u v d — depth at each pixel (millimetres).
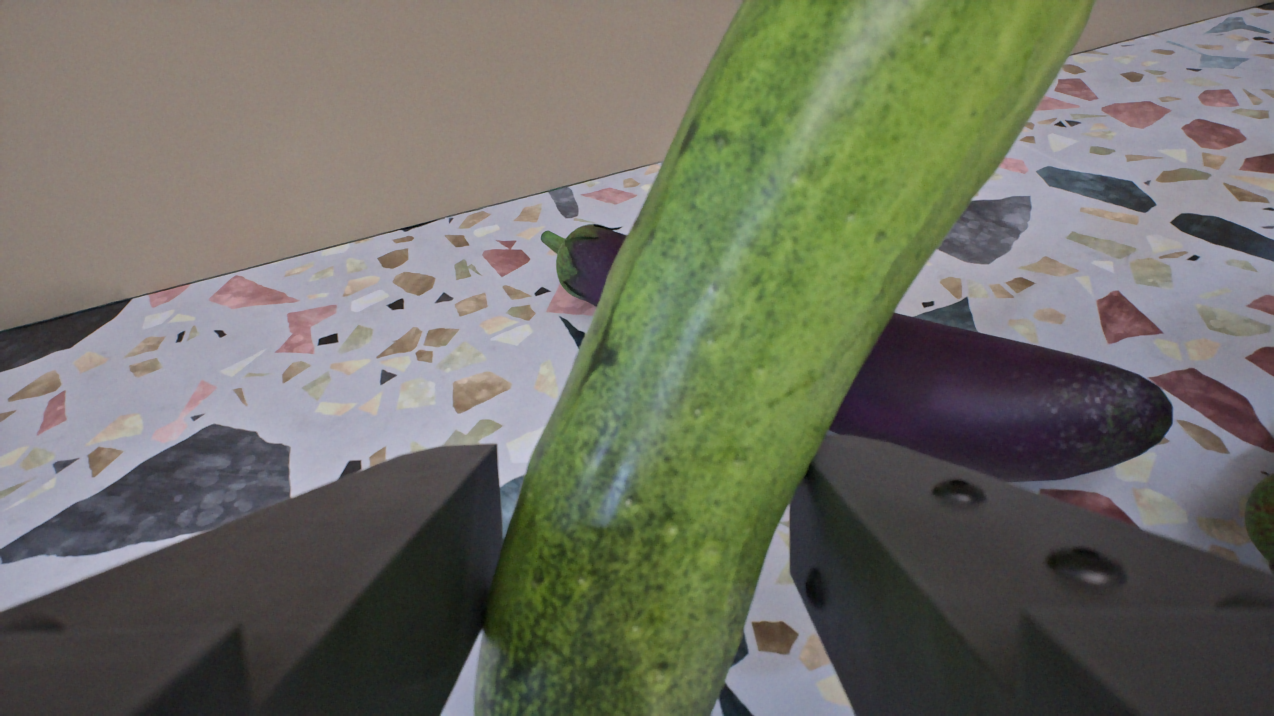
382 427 253
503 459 235
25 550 223
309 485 234
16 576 216
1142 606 55
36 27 266
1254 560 184
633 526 86
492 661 94
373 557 69
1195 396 230
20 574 216
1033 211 328
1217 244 294
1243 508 196
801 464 96
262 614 58
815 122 81
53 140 289
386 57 318
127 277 332
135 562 71
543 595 88
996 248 307
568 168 386
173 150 308
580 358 101
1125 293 275
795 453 94
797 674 171
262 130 316
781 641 178
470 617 96
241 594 62
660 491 86
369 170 345
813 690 168
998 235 315
